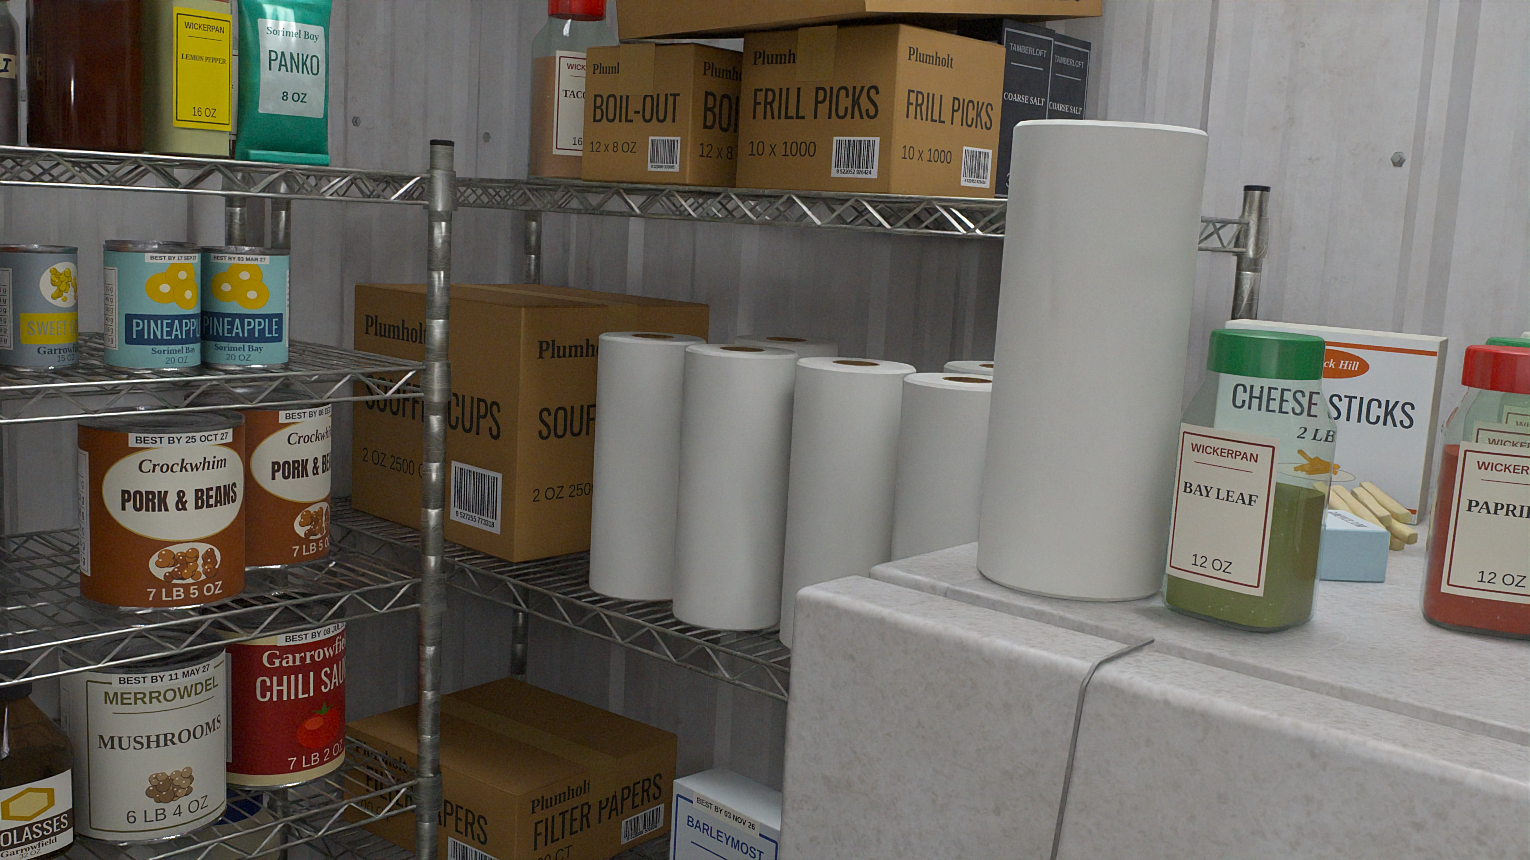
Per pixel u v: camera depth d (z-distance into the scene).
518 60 2.223
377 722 1.954
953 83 1.366
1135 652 0.766
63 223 1.745
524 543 1.688
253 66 1.372
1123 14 1.625
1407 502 1.160
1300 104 1.497
